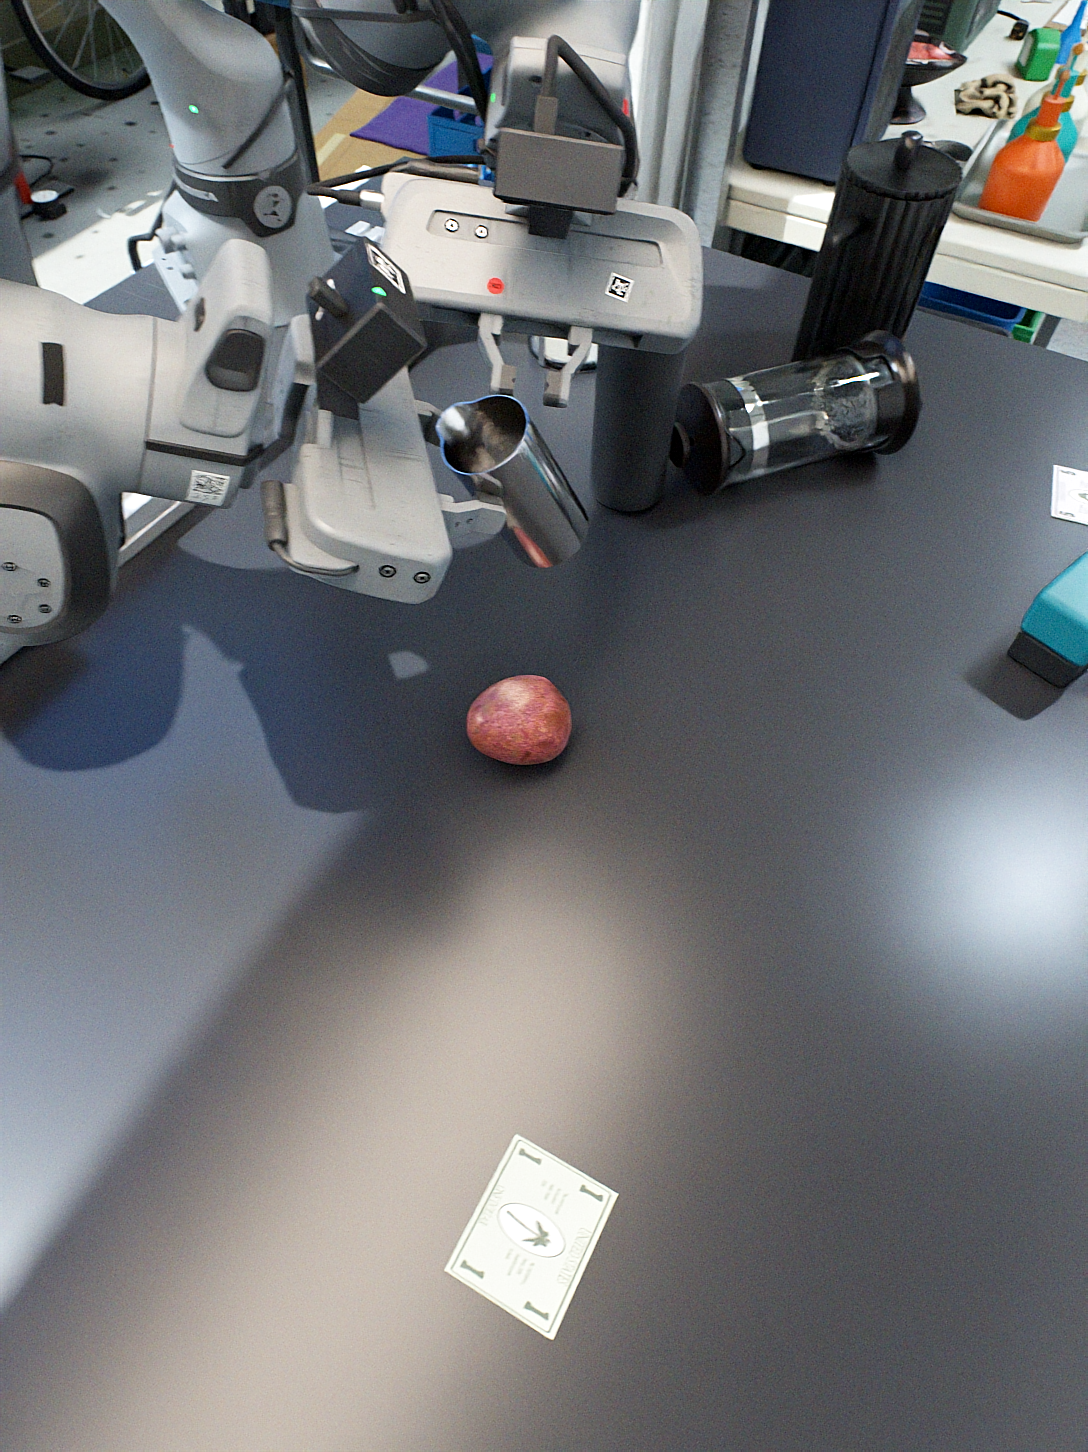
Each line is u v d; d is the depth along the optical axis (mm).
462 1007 592
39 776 687
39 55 2949
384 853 655
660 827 672
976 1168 542
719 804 684
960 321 1756
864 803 687
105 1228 515
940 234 900
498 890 640
